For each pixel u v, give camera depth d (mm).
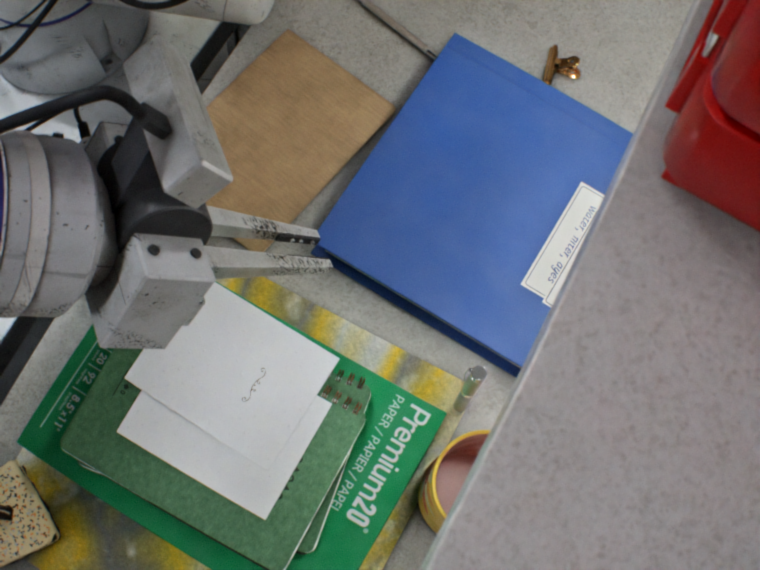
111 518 843
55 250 457
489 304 898
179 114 454
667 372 311
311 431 792
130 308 493
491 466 298
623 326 315
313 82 995
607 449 301
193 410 786
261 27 1018
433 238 914
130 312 496
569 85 1018
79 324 903
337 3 1033
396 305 927
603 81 1022
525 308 898
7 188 438
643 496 297
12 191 438
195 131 451
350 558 788
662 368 311
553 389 307
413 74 1009
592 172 937
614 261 322
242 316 812
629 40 1042
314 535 782
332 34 1020
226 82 994
